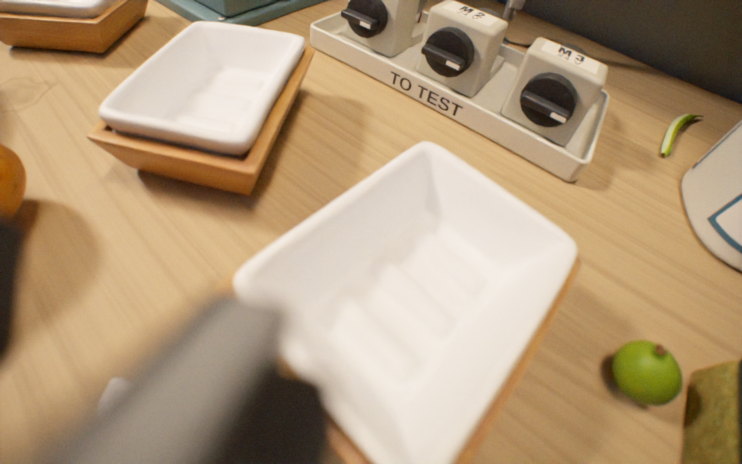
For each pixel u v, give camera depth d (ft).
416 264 0.513
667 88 1.190
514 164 0.799
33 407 0.380
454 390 0.340
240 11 1.102
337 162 0.749
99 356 0.429
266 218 0.630
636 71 1.259
